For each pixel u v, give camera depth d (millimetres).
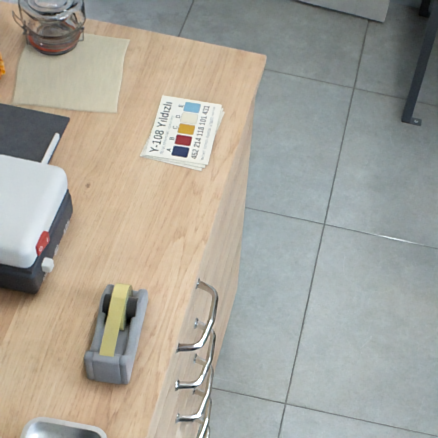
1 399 1144
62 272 1266
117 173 1383
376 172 2572
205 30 2837
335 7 2953
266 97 2694
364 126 2674
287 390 2132
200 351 1656
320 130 2642
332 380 2163
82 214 1329
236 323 2222
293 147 2589
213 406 2084
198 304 1474
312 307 2277
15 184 1206
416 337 2264
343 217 2460
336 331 2244
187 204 1364
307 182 2518
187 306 1261
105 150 1407
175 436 1553
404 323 2284
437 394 2176
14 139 1326
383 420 2118
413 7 3036
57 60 1509
